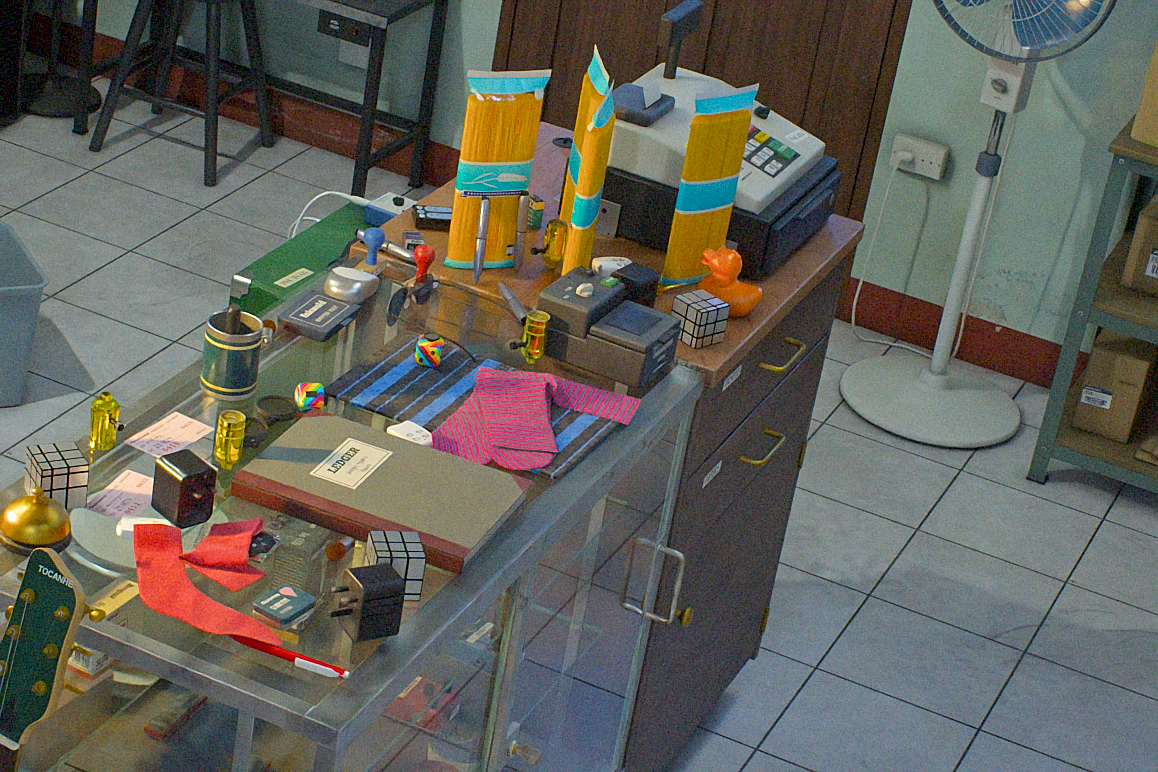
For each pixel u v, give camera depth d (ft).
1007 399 18.749
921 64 18.769
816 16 19.010
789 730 14.693
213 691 9.143
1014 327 19.163
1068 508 17.583
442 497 10.267
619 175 12.875
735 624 14.029
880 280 19.487
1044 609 16.331
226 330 10.747
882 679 15.318
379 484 10.282
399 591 9.363
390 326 11.705
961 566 16.657
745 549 13.689
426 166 20.810
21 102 20.886
